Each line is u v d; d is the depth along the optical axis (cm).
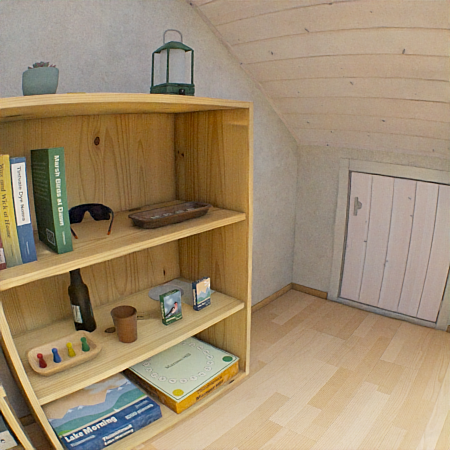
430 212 137.1
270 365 128.7
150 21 98.0
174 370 104.5
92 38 84.5
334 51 105.8
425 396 97.9
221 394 111.8
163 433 91.0
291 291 195.0
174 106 82.8
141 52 98.9
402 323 151.6
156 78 105.8
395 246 152.0
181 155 113.8
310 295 189.2
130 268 109.4
